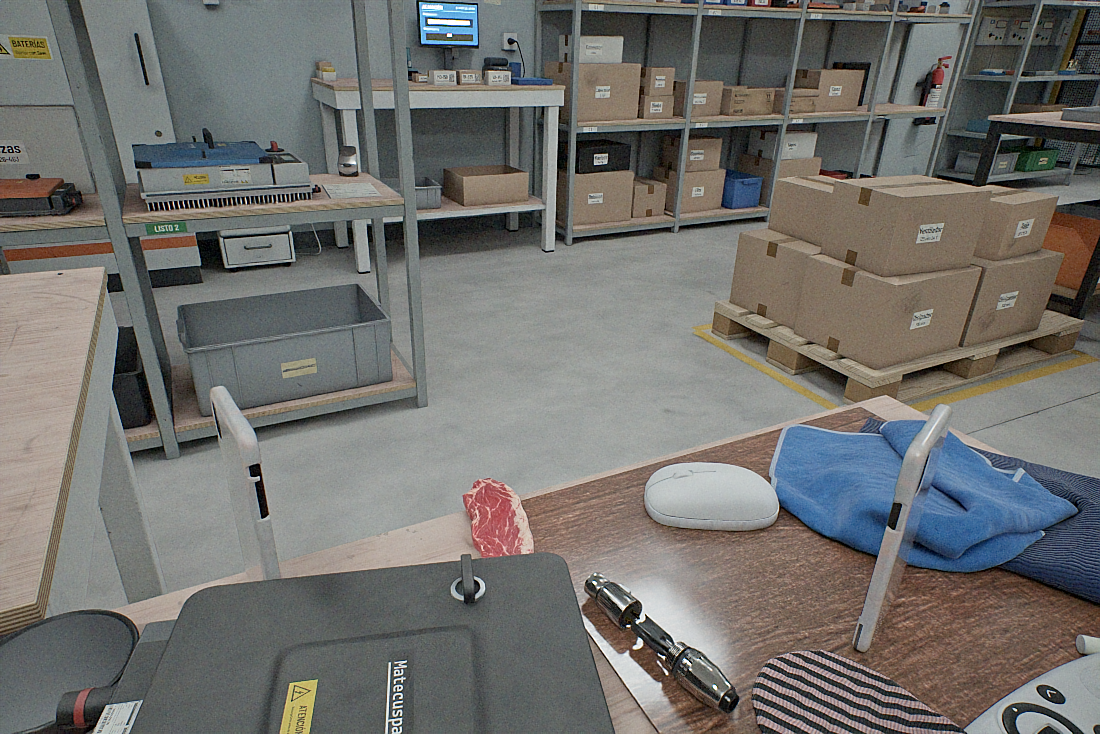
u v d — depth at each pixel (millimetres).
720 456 613
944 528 470
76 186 1927
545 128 3786
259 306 2367
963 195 2271
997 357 2778
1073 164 6251
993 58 5901
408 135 1962
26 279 935
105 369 849
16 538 470
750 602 455
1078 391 2570
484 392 2445
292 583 383
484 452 2092
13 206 1682
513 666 336
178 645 344
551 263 3869
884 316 2278
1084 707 367
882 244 2278
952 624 444
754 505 515
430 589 381
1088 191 6097
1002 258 2503
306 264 3734
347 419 2251
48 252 3038
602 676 402
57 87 2836
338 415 2274
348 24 3657
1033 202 2464
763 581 473
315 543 1704
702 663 383
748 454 617
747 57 4801
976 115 6149
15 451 564
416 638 341
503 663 338
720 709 374
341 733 295
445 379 2530
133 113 2978
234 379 2040
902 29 5380
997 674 410
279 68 3594
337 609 367
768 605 453
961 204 2284
